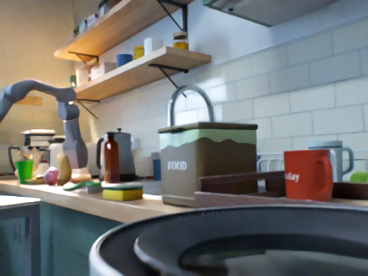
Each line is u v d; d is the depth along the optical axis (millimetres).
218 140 667
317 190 594
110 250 205
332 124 1002
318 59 1037
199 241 261
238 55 1300
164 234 248
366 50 929
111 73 1611
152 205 728
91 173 1855
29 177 1629
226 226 288
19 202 1139
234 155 692
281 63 1140
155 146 1717
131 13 1608
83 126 2424
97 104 2244
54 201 1124
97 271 160
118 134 1542
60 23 2547
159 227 255
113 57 2093
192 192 659
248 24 1263
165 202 739
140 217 708
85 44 2015
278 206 328
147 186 1384
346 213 280
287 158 624
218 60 1384
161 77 1657
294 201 438
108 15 1639
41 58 2446
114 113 2060
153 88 1733
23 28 2382
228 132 685
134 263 198
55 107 2486
